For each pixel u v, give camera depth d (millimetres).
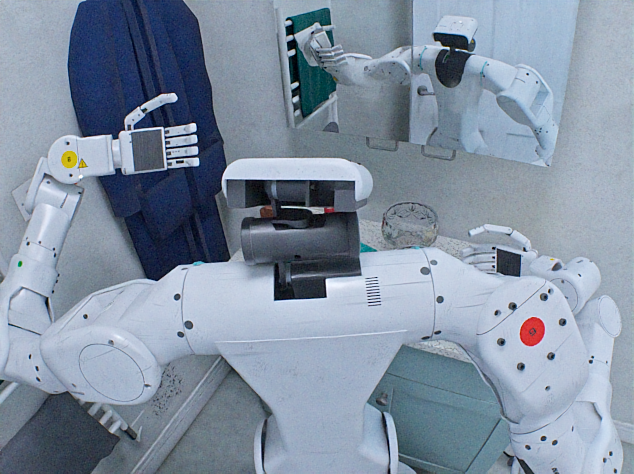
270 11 964
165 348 392
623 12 607
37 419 795
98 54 747
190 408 1546
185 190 1065
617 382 1131
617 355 1072
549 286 354
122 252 1111
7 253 759
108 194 910
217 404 1643
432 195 1083
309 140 1160
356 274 385
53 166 568
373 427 556
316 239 364
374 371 411
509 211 1000
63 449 861
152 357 390
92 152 594
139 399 394
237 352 394
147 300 397
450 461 1148
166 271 1163
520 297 354
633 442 1232
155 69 919
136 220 1031
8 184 732
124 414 1208
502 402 421
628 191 801
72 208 610
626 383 1114
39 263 554
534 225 986
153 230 1022
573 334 348
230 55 1099
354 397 434
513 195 969
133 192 945
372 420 567
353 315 376
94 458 969
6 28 633
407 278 381
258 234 366
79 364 380
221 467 1400
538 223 977
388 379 991
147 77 890
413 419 1075
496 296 360
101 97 786
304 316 377
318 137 1140
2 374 451
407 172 1077
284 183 347
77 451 907
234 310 380
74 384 399
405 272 385
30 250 553
